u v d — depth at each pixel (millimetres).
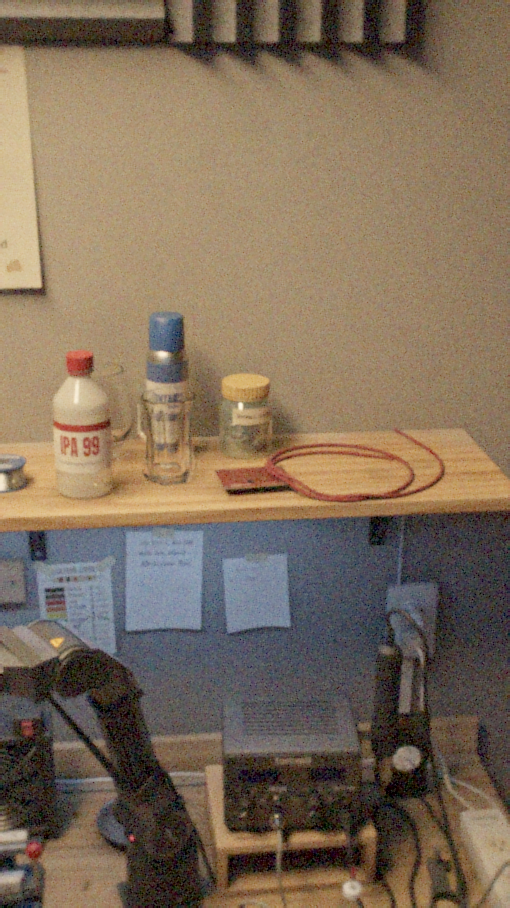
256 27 1398
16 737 1521
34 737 1524
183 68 1421
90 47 1400
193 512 1356
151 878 1433
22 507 1352
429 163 1500
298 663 1729
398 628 1710
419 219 1523
